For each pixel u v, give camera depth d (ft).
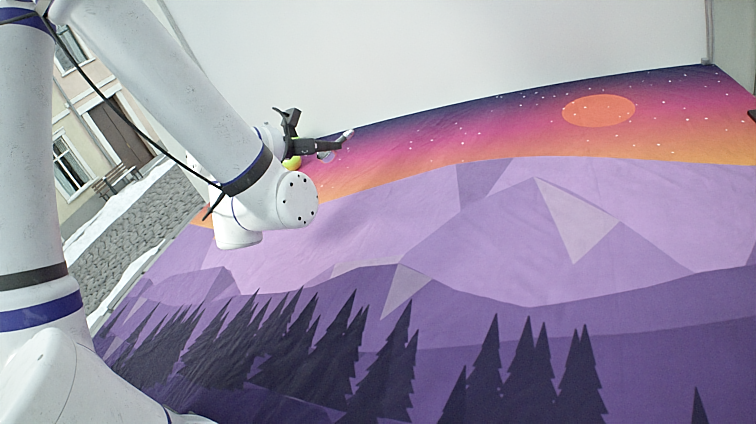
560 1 2.652
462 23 3.140
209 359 2.091
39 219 1.110
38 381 0.677
